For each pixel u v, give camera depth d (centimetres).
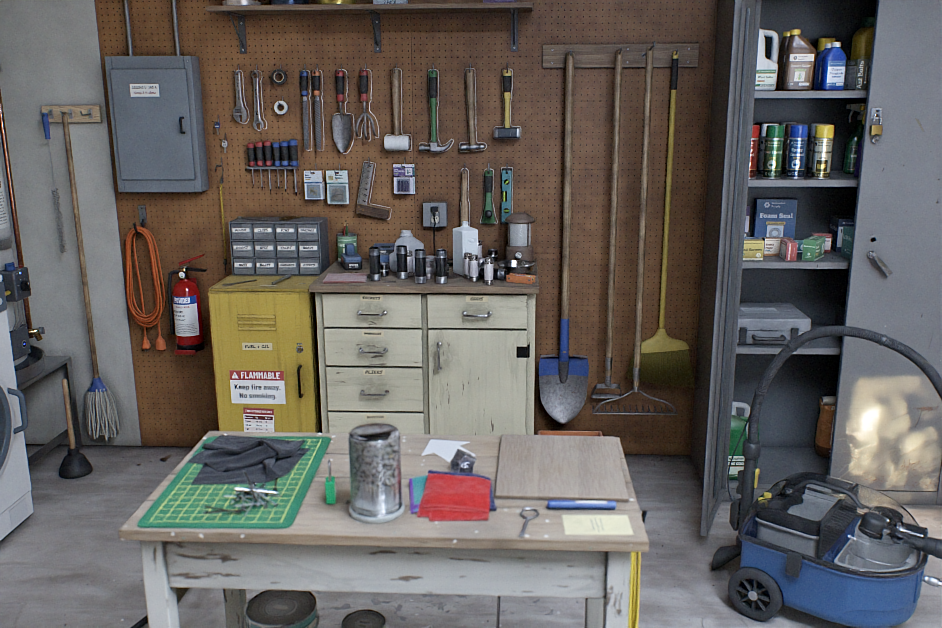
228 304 340.7
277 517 169.4
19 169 378.0
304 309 339.5
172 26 359.7
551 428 393.9
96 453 399.7
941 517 335.8
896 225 319.5
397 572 168.3
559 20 350.8
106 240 383.7
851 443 341.0
